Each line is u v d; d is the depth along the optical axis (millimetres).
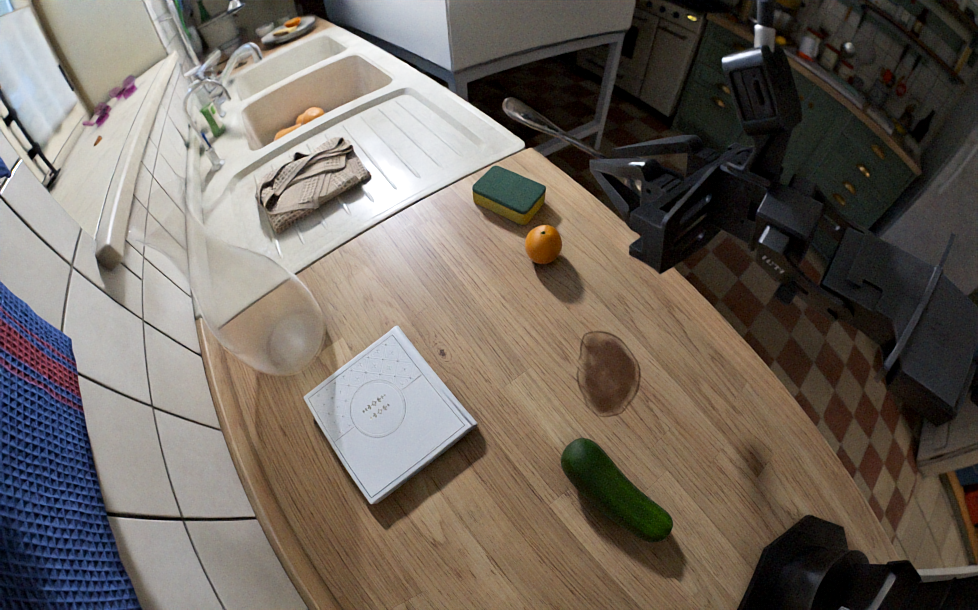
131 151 288
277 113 849
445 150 616
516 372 404
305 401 381
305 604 229
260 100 782
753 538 296
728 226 201
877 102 1003
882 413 1148
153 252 324
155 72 497
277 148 627
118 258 220
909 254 107
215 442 284
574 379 400
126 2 335
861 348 1337
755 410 374
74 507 64
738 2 1433
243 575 189
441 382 380
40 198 114
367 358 389
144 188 341
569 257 481
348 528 313
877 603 124
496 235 498
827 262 1602
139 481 148
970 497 608
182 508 178
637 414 379
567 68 2509
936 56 502
